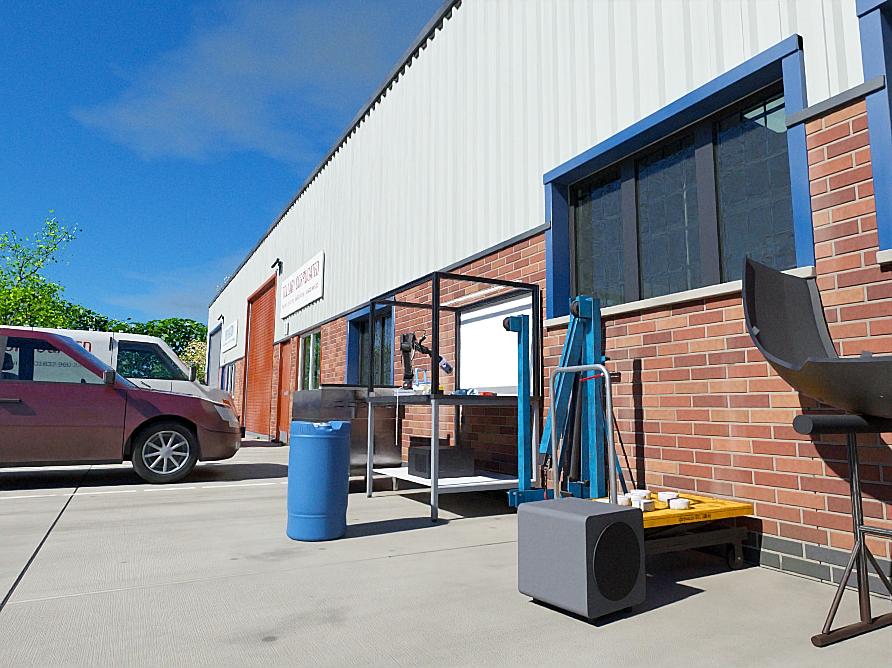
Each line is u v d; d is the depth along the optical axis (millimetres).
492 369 4915
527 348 3924
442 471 4268
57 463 5214
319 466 3269
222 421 5866
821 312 2586
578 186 4422
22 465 5100
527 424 3856
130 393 5518
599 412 3267
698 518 2576
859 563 2007
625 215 3969
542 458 3491
